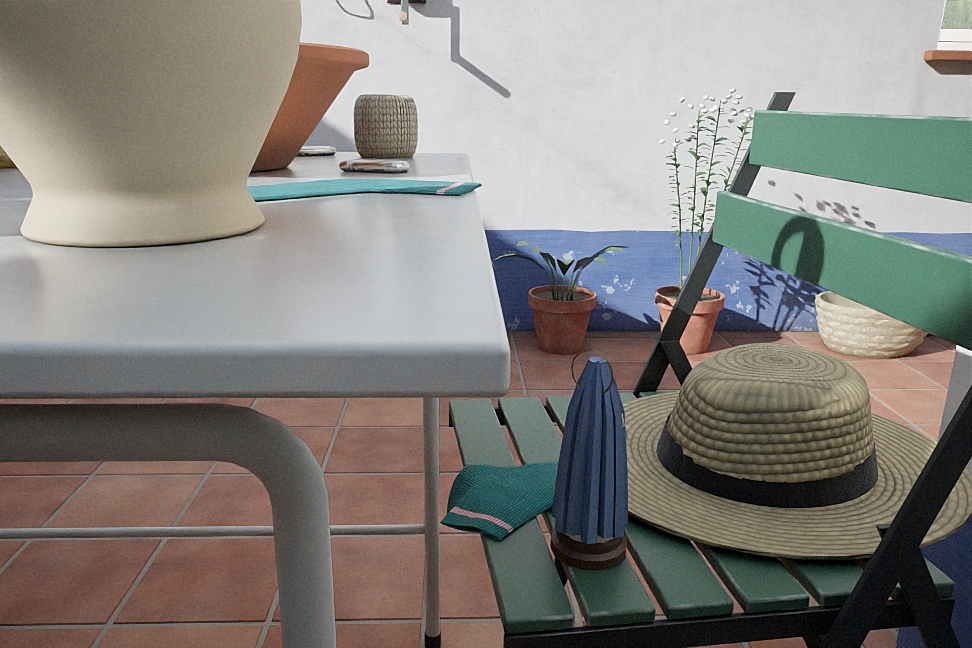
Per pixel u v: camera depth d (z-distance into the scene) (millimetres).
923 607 544
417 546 1387
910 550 515
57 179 346
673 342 914
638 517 624
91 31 301
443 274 307
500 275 2623
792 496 646
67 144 331
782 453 642
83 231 348
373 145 876
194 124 342
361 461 1708
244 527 1063
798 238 708
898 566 518
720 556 588
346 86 2423
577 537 572
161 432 278
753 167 874
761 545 587
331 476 1638
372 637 1152
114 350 217
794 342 2596
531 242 2594
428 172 724
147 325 234
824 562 582
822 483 648
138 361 218
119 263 319
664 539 609
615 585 551
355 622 1188
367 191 560
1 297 263
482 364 222
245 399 2046
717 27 2416
